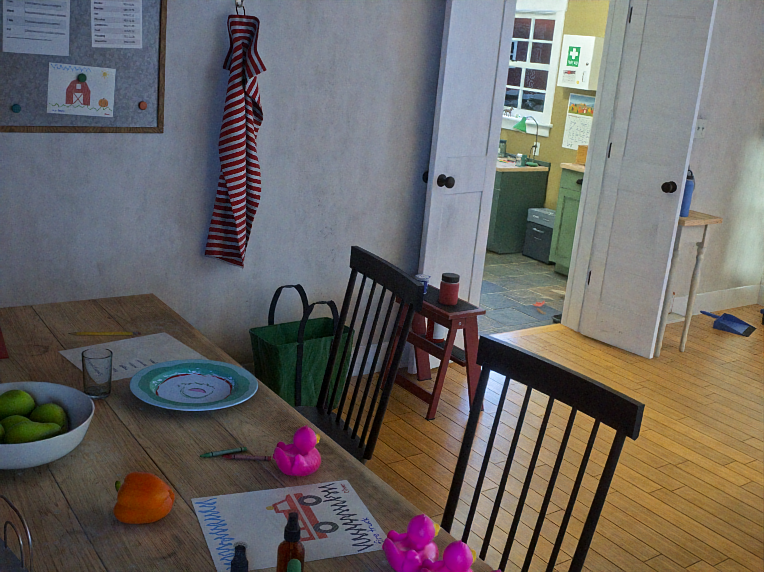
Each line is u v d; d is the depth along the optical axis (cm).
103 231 309.6
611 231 460.5
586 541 157.2
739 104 512.8
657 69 428.3
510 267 694.2
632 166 445.0
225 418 170.1
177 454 154.0
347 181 364.9
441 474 312.0
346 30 343.9
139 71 299.8
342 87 350.4
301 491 145.4
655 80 429.9
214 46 314.0
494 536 274.8
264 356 335.7
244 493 143.0
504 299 603.0
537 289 636.3
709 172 514.1
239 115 315.9
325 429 238.7
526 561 168.4
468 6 363.0
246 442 161.1
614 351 462.2
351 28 344.9
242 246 332.0
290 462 148.6
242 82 314.6
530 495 302.7
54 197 296.0
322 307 376.0
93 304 229.3
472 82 377.9
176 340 208.9
